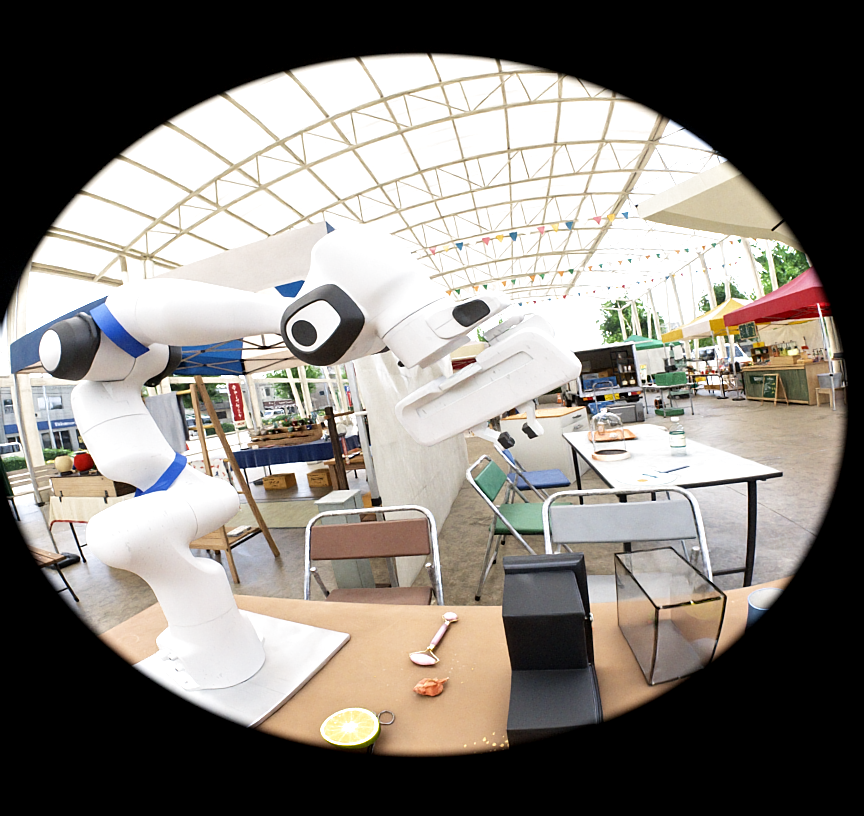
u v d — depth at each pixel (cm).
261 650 57.4
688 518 98.0
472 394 37.5
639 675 42.7
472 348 729.9
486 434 39.8
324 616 71.3
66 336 42.5
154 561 45.1
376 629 65.0
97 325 45.7
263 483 483.7
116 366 49.3
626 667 45.2
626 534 102.4
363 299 34.7
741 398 720.8
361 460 255.0
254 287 176.5
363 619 68.9
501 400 36.6
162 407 223.5
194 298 43.5
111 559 41.3
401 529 119.0
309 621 69.7
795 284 556.4
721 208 191.6
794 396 554.3
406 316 33.8
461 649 56.4
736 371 797.9
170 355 57.6
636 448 186.7
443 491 293.5
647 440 202.2
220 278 180.5
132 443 50.6
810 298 445.9
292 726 40.5
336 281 35.1
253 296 49.0
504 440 39.3
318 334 36.2
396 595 115.5
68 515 245.1
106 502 230.5
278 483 479.3
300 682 50.0
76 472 266.7
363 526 121.8
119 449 49.4
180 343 46.2
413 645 59.0
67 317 214.7
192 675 47.2
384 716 42.7
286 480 479.7
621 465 158.3
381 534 119.4
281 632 64.6
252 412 534.3
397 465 197.7
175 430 222.7
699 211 194.0
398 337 35.0
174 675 49.3
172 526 47.9
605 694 40.6
